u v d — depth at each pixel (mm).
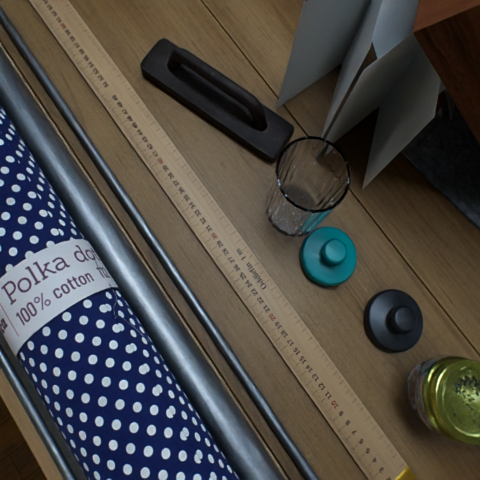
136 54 455
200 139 435
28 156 325
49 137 369
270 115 428
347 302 404
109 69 442
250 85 455
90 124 432
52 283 270
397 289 410
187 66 405
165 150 423
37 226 285
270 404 377
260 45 468
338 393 377
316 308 400
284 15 480
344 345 394
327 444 372
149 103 442
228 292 399
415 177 441
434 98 298
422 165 439
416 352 396
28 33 453
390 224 426
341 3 347
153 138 426
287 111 450
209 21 471
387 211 429
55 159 361
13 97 372
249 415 374
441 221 431
